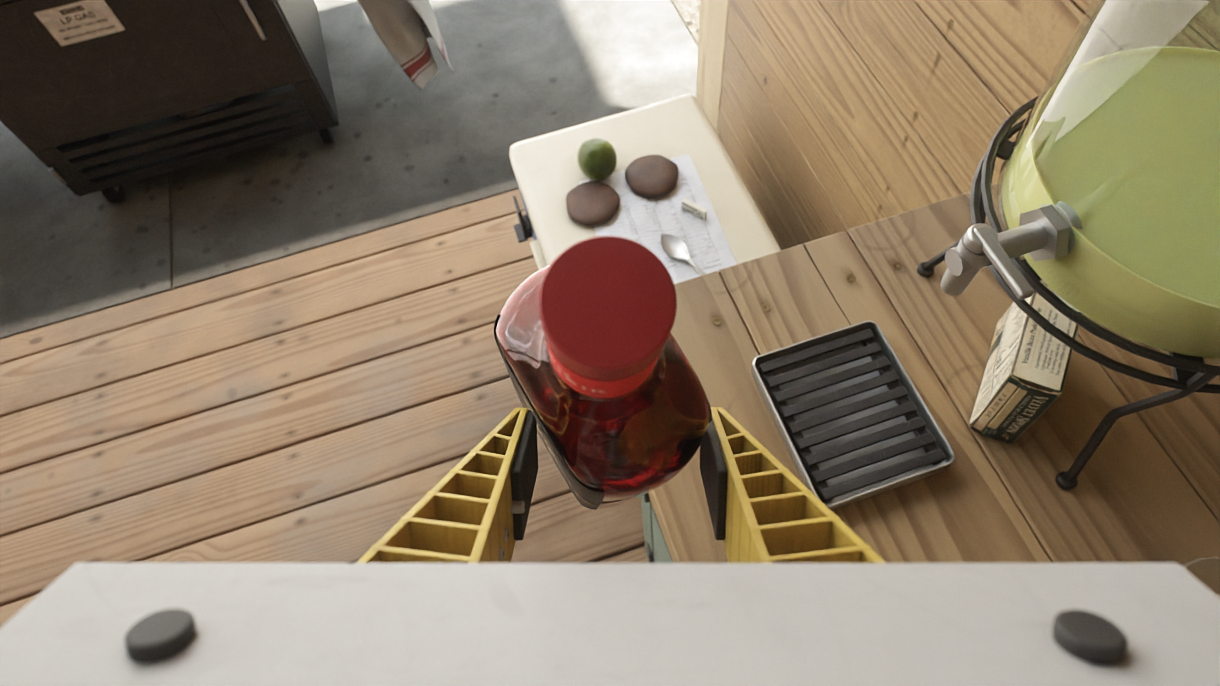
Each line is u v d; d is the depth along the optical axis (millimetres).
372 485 1554
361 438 1602
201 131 1840
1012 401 533
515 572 85
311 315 1770
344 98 2137
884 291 660
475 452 159
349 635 75
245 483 1568
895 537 552
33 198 2021
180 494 1565
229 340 1750
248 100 2018
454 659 71
